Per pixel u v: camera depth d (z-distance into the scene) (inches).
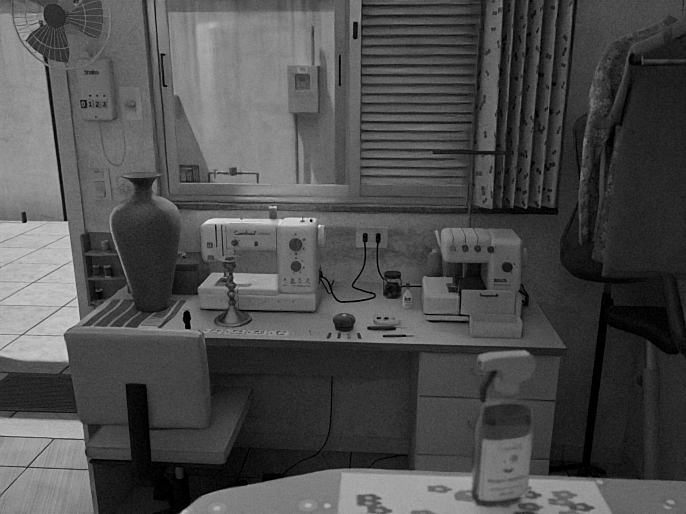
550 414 73.08
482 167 79.92
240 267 95.48
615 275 59.49
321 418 101.58
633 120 55.43
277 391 100.82
